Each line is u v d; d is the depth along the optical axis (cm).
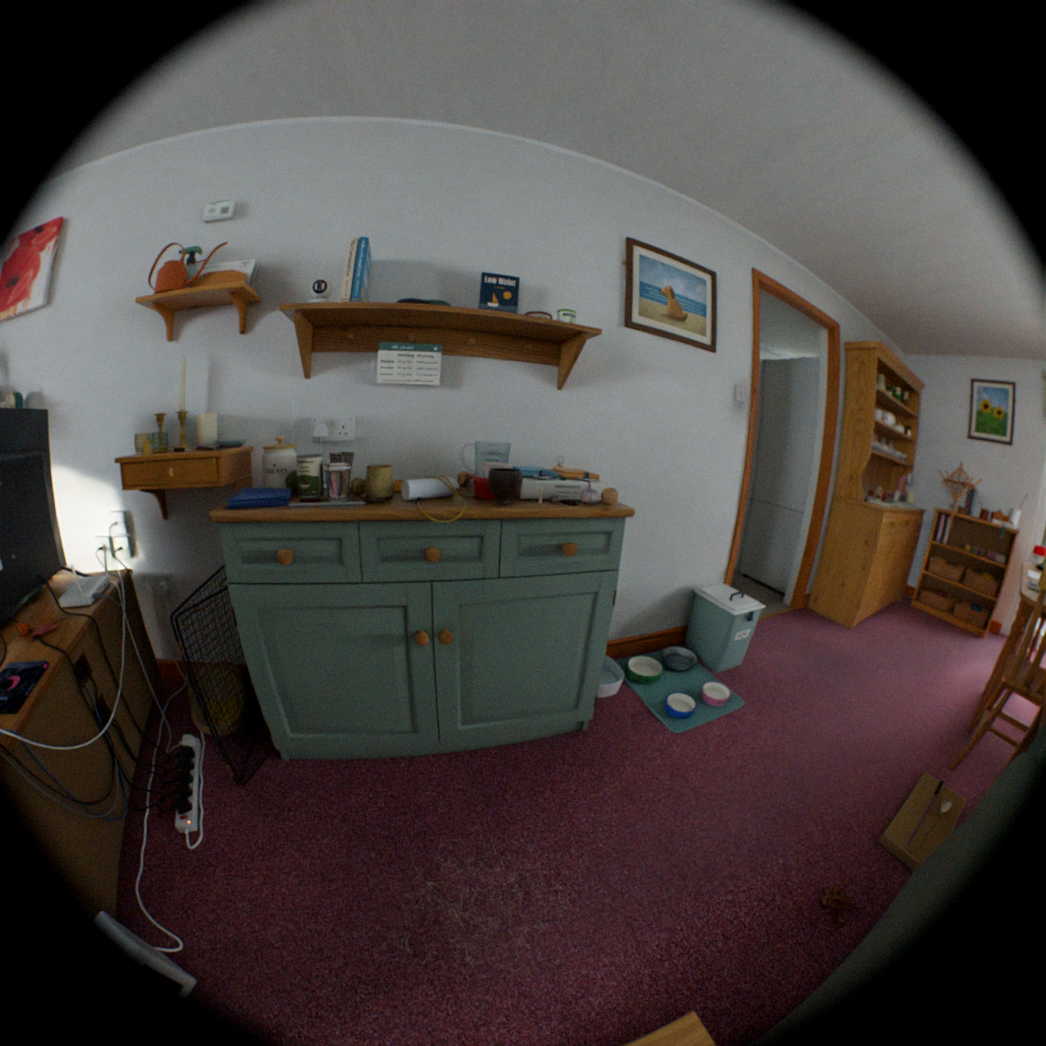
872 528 177.6
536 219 115.9
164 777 69.2
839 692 130.6
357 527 83.5
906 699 113.1
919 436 222.1
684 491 164.4
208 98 50.4
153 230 72.1
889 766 81.0
